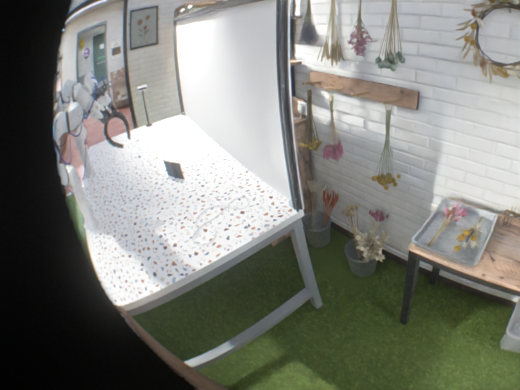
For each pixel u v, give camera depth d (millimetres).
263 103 967
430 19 1155
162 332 587
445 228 1053
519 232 1028
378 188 1584
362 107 1490
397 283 1506
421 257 964
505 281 792
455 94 1185
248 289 1261
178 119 1723
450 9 1095
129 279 379
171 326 702
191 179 1051
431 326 1192
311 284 1143
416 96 1258
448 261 902
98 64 4830
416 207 1471
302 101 1715
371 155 1544
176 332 678
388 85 1328
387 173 1392
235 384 538
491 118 1126
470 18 1063
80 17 1913
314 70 1624
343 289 1418
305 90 1716
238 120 1145
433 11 1135
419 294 1425
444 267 917
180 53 1606
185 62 1545
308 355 922
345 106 1553
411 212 1501
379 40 1322
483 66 988
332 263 1619
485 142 1165
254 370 710
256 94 983
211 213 872
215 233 771
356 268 1476
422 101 1281
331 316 1211
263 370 735
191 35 1365
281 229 932
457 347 1034
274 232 889
